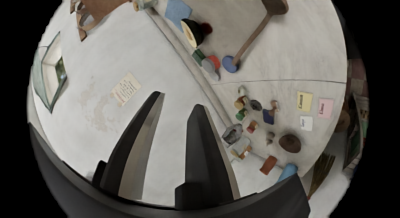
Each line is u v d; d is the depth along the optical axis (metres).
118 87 0.463
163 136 0.624
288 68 0.199
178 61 0.600
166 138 0.634
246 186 0.630
